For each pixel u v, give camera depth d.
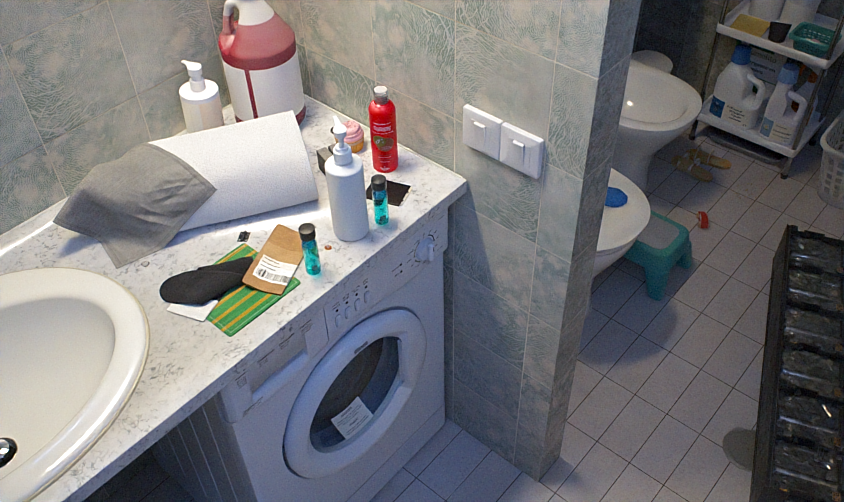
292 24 1.723
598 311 2.529
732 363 2.376
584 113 1.316
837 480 1.951
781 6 2.820
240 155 1.494
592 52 1.238
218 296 1.395
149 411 1.237
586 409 2.273
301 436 1.612
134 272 1.448
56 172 1.555
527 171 1.467
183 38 1.639
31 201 1.542
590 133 1.332
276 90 1.641
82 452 1.184
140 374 1.283
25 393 1.412
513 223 1.594
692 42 3.225
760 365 2.368
